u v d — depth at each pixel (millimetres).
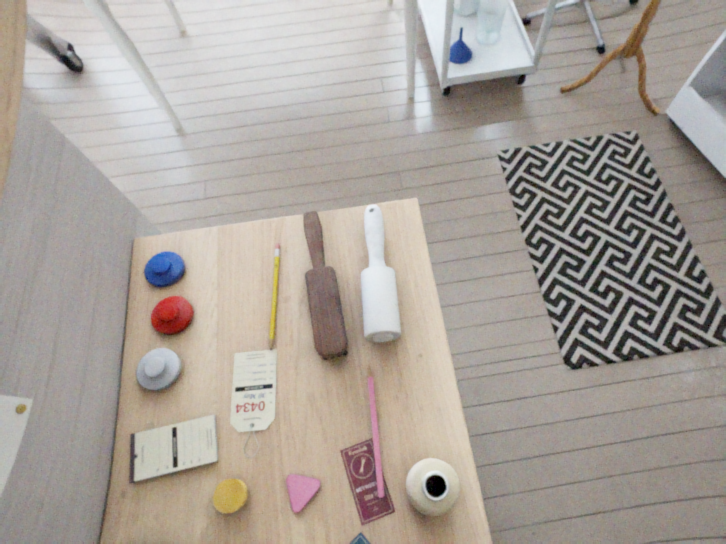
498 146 1937
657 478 1392
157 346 666
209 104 2081
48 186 574
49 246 557
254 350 659
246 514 572
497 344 1578
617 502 1368
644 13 1759
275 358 652
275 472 591
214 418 616
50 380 525
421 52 2183
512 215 1794
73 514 538
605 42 2176
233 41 2250
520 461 1422
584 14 2260
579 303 1628
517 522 1353
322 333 630
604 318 1603
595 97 2035
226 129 2016
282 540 559
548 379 1524
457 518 563
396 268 708
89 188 653
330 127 2007
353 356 651
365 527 562
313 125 2014
